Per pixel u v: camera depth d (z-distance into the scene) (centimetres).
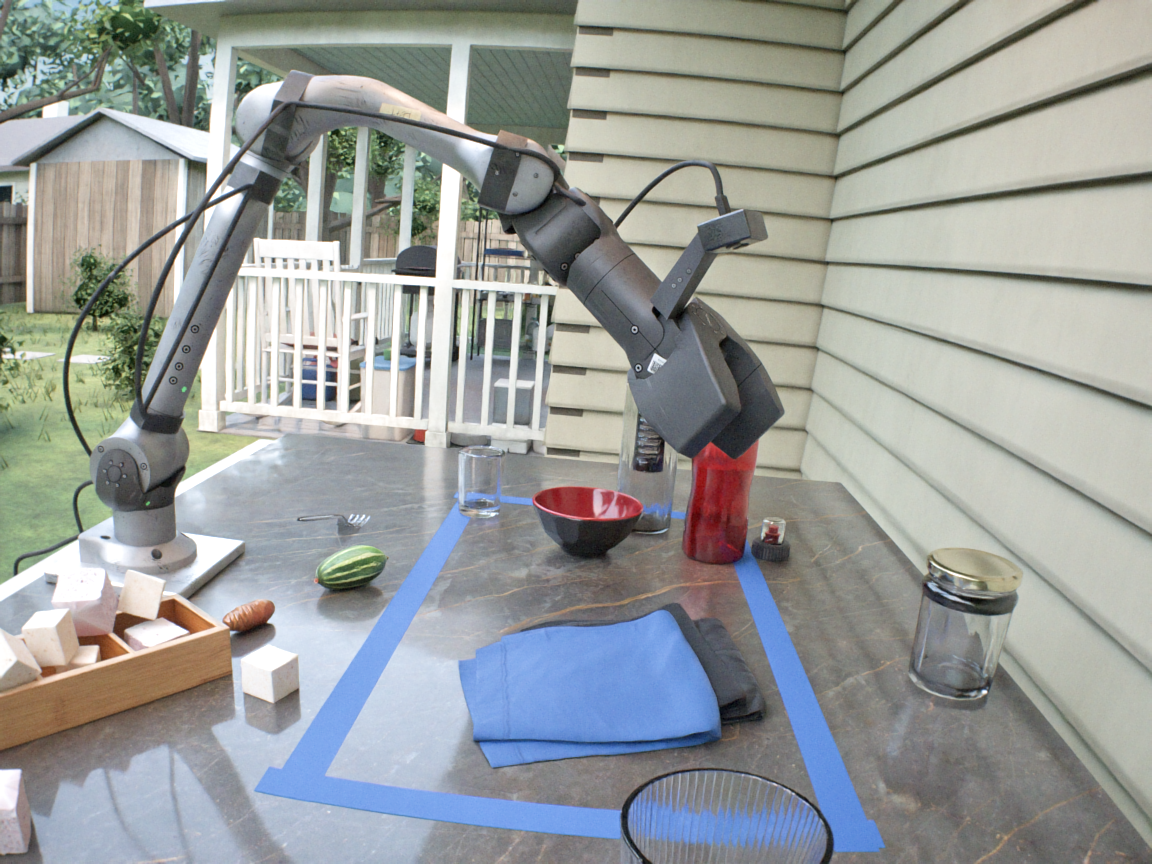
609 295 72.9
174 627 62.6
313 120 71.3
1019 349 104.1
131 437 75.2
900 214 162.6
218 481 113.8
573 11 403.2
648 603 85.7
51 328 875.5
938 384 134.7
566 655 67.7
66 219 998.4
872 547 107.6
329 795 50.5
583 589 88.1
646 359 72.1
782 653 76.0
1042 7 95.7
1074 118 90.3
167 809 46.4
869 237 183.2
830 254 218.6
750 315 229.3
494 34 413.9
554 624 76.3
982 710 65.9
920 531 136.6
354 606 79.1
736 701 63.6
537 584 88.5
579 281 74.3
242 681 61.3
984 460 114.7
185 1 391.0
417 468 129.3
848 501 129.0
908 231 155.8
